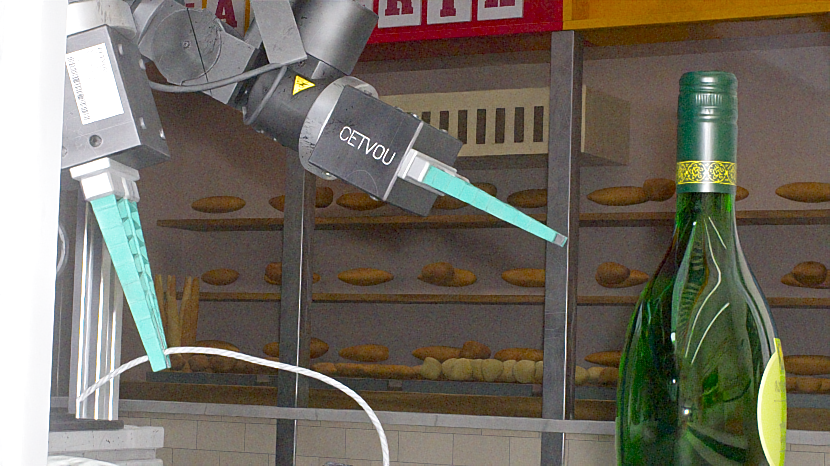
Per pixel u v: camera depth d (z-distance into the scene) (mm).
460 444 5651
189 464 6151
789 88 7480
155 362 903
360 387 6318
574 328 5545
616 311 7778
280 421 5973
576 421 5444
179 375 6703
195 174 8934
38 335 344
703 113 1089
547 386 5510
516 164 7892
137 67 932
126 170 920
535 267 7983
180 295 8489
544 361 5522
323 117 1185
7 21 347
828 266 7339
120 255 894
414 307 8267
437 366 6251
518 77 8100
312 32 1209
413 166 1153
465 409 6032
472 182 8171
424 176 1152
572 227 5538
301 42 1207
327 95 1191
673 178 7698
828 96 7396
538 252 7982
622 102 7741
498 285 8065
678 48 7580
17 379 339
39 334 344
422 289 8254
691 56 7703
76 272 1452
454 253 8187
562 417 5477
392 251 8347
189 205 8936
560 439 5475
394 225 8115
